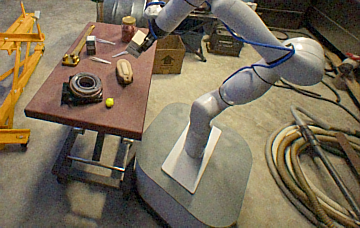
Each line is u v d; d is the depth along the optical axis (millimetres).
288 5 2500
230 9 541
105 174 1190
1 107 1444
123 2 1765
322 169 1263
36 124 1438
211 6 592
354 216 1051
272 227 1033
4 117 1397
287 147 1297
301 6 2478
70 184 1145
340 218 1017
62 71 981
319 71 494
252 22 532
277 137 1363
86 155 1274
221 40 2069
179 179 903
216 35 2072
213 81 1834
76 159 1083
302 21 2662
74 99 801
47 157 1259
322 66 499
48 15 2775
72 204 1073
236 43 2056
